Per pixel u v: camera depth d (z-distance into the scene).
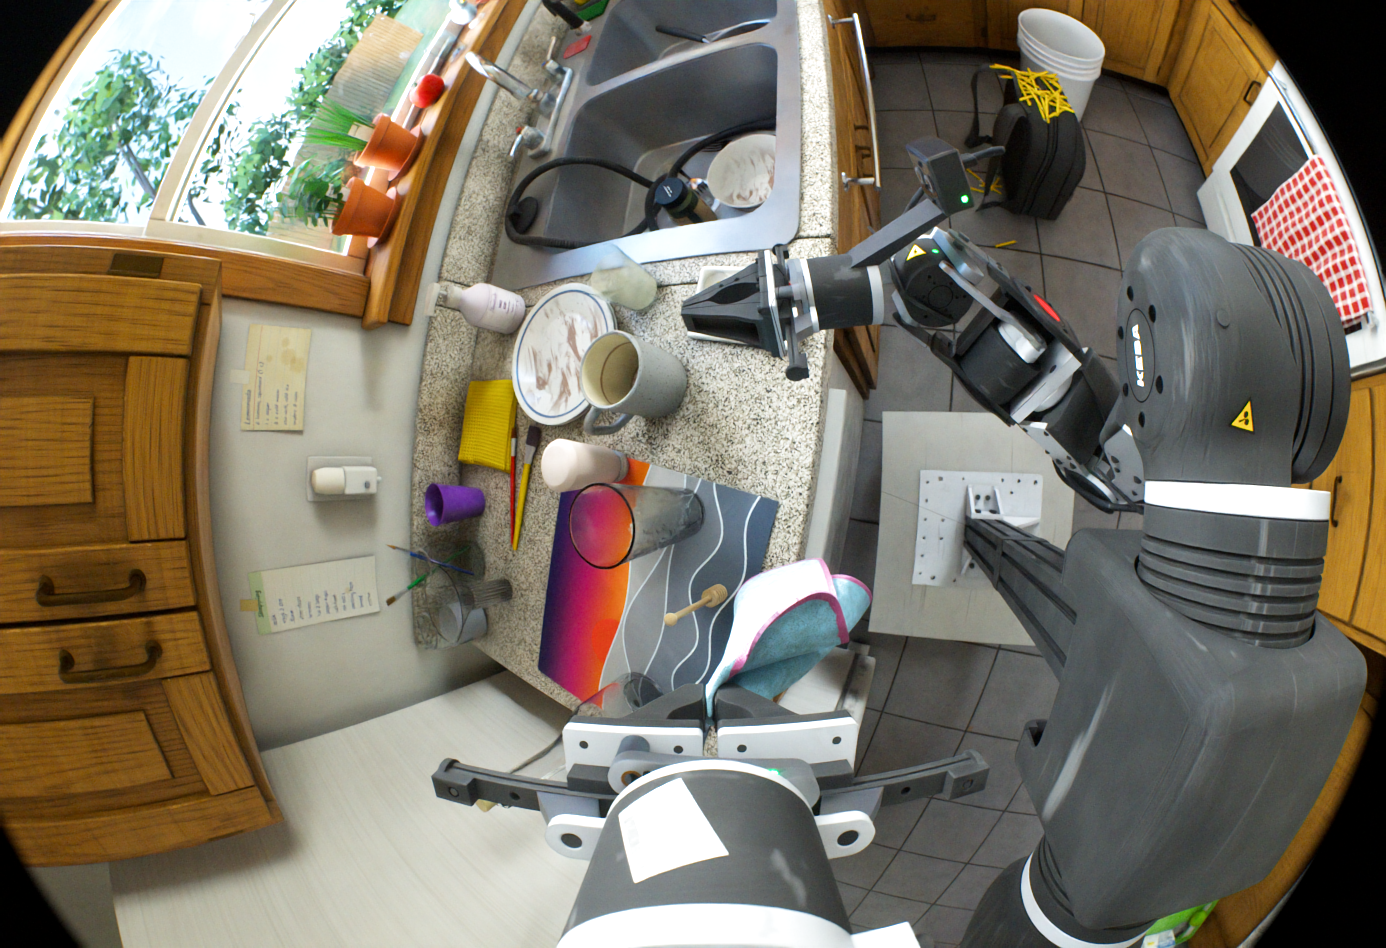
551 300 0.567
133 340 0.119
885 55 0.964
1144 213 0.564
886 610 0.751
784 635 0.184
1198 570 0.061
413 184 0.468
